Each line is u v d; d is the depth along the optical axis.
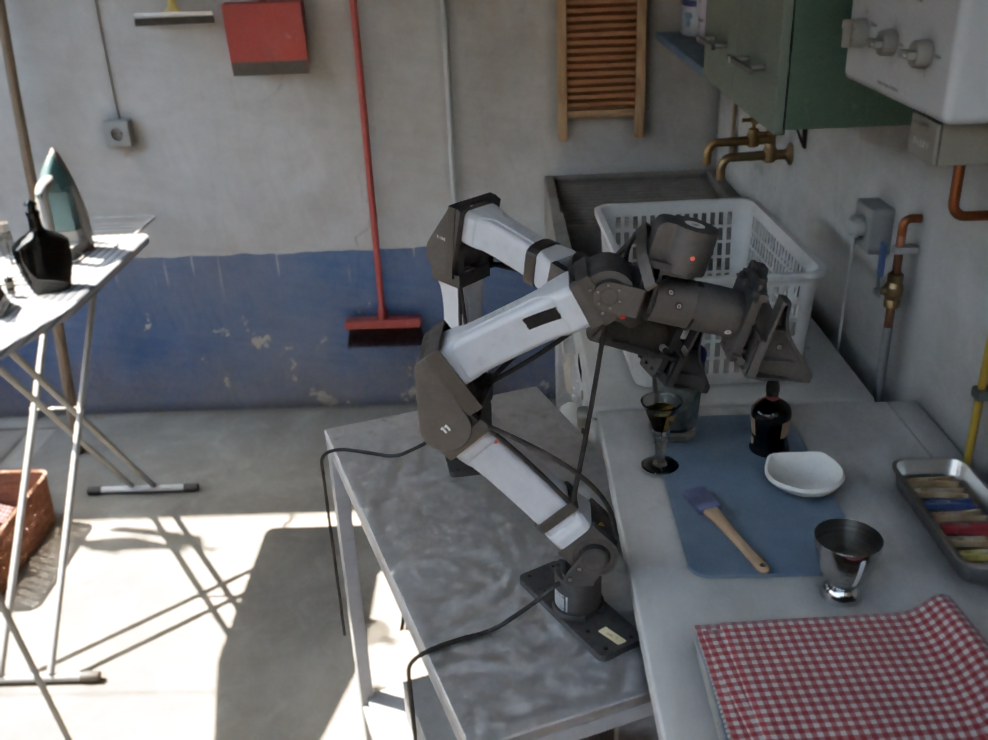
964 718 0.983
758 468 1.499
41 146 3.238
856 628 1.114
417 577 1.396
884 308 1.825
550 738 1.146
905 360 1.736
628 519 1.396
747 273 1.126
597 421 1.700
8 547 2.718
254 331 3.523
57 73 3.136
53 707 2.033
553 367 3.579
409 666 1.246
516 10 3.047
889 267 1.795
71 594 2.677
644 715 1.189
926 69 1.108
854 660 1.068
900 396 1.764
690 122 3.193
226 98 3.168
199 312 3.492
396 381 3.607
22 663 2.432
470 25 3.067
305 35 3.023
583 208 2.965
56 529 2.971
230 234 3.366
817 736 0.973
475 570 1.405
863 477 1.472
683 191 3.065
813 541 1.323
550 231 2.861
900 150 1.726
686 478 1.481
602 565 1.231
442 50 3.100
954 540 1.297
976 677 1.015
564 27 3.018
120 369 3.591
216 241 3.377
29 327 2.171
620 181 3.180
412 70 3.127
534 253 1.400
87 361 2.607
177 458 3.337
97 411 3.667
